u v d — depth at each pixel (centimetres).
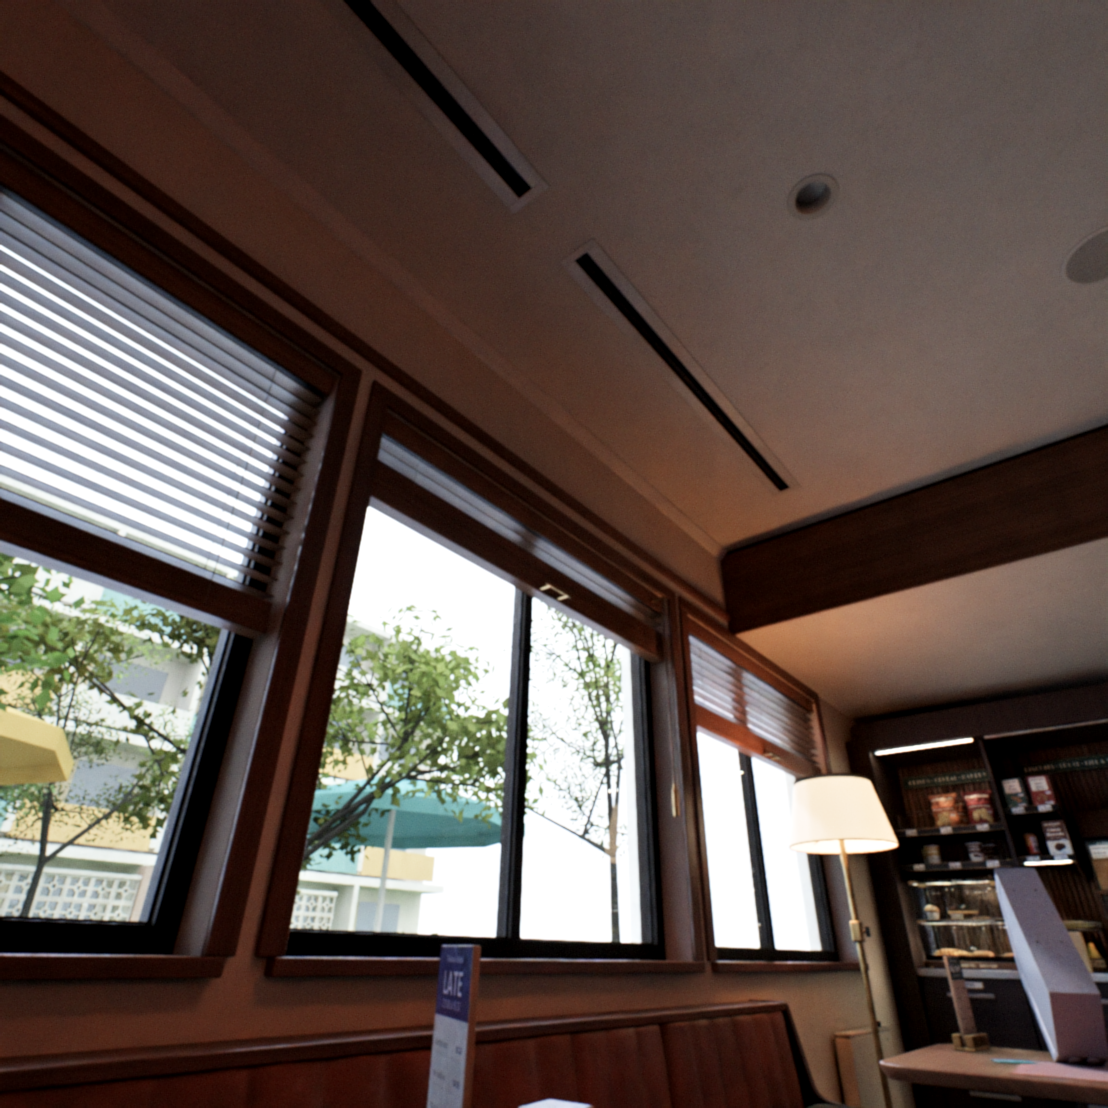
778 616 317.6
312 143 177.0
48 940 107.0
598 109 168.6
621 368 243.1
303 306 174.7
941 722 388.8
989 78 161.2
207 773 133.1
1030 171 179.9
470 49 157.9
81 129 143.2
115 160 144.7
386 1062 118.7
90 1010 100.5
